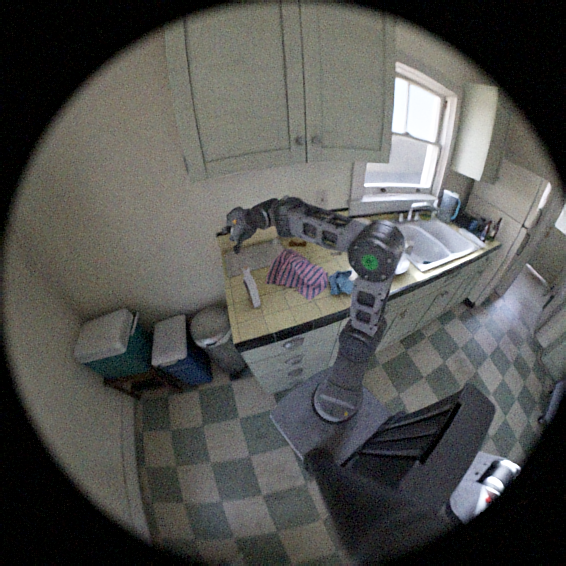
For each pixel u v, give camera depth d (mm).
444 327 1607
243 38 243
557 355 742
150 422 1105
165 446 985
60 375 572
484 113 563
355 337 456
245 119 449
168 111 498
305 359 983
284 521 653
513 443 594
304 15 200
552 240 1517
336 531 58
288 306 779
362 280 360
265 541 533
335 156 617
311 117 491
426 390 1213
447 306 1495
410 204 1279
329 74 386
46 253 559
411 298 959
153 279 1033
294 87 402
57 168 369
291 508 725
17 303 364
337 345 999
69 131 304
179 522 554
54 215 488
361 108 497
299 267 865
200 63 270
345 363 536
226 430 1135
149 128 513
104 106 334
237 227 549
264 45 276
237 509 707
